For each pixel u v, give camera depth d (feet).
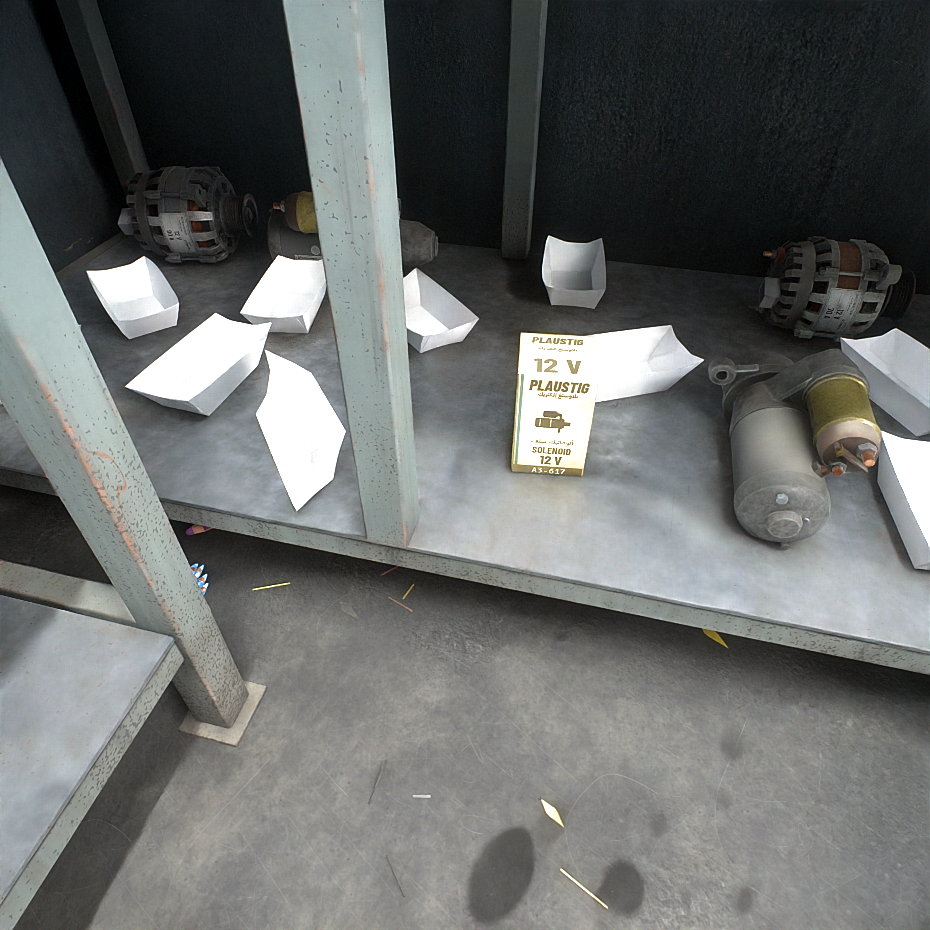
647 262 3.337
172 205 2.972
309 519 1.968
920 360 2.439
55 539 2.640
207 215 2.991
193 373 2.520
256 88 3.245
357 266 1.293
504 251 3.258
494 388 2.466
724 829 1.837
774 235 3.097
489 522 1.958
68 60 3.303
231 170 3.574
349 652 2.256
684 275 3.155
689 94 2.803
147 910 1.695
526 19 2.585
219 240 3.092
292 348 2.675
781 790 1.915
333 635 2.306
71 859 1.783
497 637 2.299
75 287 3.072
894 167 2.793
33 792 1.384
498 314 2.879
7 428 2.292
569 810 1.875
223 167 3.574
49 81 3.218
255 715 2.087
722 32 2.632
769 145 2.855
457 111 3.082
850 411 1.739
